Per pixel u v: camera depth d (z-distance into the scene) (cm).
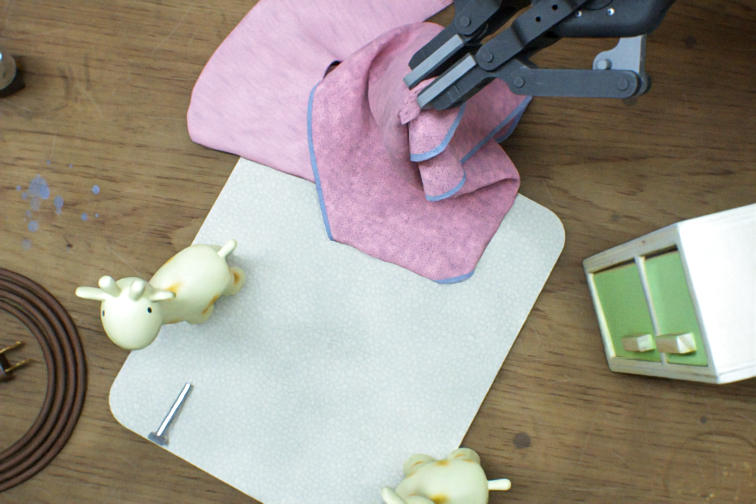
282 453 63.9
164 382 64.2
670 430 64.8
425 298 64.9
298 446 64.0
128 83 66.4
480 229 64.4
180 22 66.8
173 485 64.1
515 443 64.6
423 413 64.2
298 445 64.0
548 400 64.9
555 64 66.9
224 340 64.5
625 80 41.2
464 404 64.3
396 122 48.7
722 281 44.6
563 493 64.4
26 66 66.4
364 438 64.1
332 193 64.2
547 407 64.8
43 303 64.6
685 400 65.0
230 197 65.3
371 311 64.8
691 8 67.4
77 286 65.2
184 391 63.6
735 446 64.8
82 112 66.2
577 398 64.9
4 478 63.5
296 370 64.4
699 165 66.4
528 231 65.4
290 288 64.9
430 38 61.4
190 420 64.0
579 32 42.3
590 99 66.7
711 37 67.2
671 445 64.7
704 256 44.8
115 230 65.5
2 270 64.7
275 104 65.3
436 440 64.1
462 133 60.2
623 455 64.6
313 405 64.2
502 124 64.4
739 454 64.7
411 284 65.0
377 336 64.7
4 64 62.3
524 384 65.0
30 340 64.8
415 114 47.3
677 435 64.8
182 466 64.2
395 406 64.3
